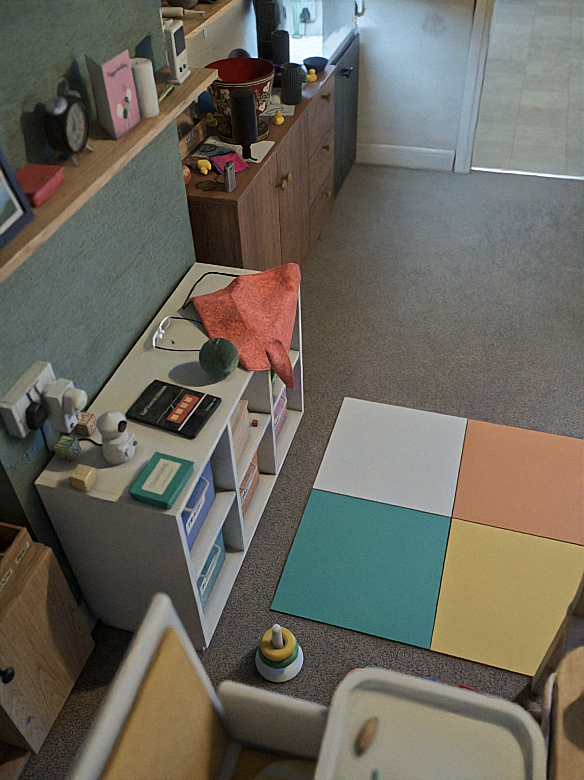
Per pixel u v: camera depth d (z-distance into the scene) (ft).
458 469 7.670
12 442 4.827
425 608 6.455
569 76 16.402
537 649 6.133
